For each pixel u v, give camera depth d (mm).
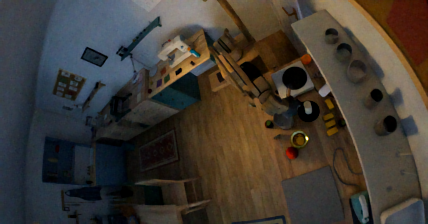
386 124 342
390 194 281
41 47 1234
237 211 1849
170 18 1711
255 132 2022
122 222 2906
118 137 3231
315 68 959
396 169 292
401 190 262
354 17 366
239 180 1960
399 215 237
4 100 544
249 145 2019
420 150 228
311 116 886
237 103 2271
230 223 1844
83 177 2706
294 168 887
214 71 2659
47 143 2228
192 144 2515
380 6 215
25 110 1339
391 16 195
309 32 557
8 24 307
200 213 2114
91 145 3043
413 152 264
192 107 2715
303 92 941
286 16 1396
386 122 339
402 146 297
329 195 719
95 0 1177
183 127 2712
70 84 2084
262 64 1335
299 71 945
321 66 507
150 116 2668
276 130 1011
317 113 865
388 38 240
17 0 284
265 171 1821
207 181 2201
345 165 728
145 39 1886
